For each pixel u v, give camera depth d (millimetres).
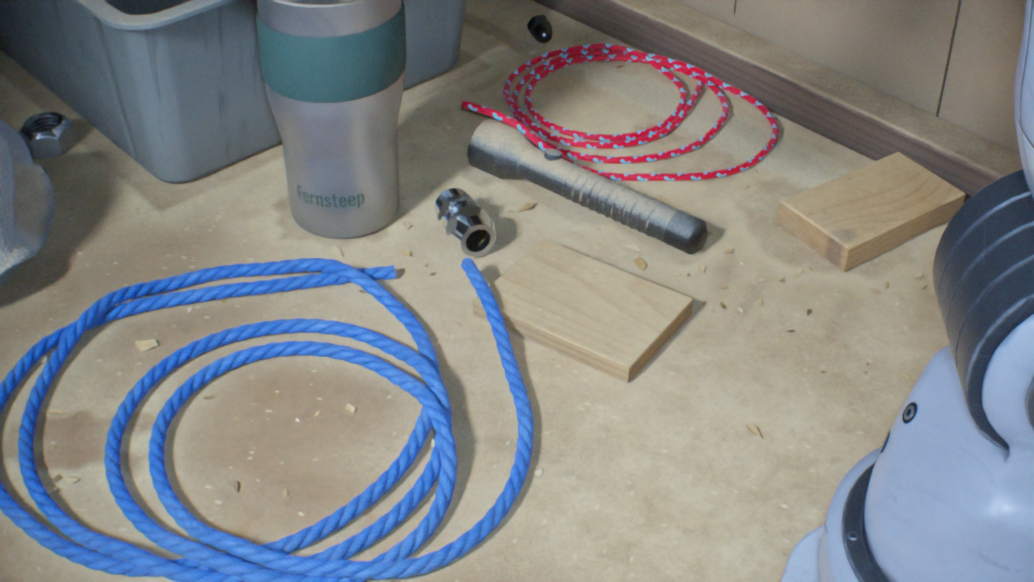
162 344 655
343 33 659
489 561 552
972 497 383
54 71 834
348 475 588
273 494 574
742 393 655
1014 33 788
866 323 710
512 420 628
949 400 416
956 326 373
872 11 858
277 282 694
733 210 796
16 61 894
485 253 742
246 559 527
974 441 393
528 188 802
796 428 636
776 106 903
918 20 835
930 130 837
